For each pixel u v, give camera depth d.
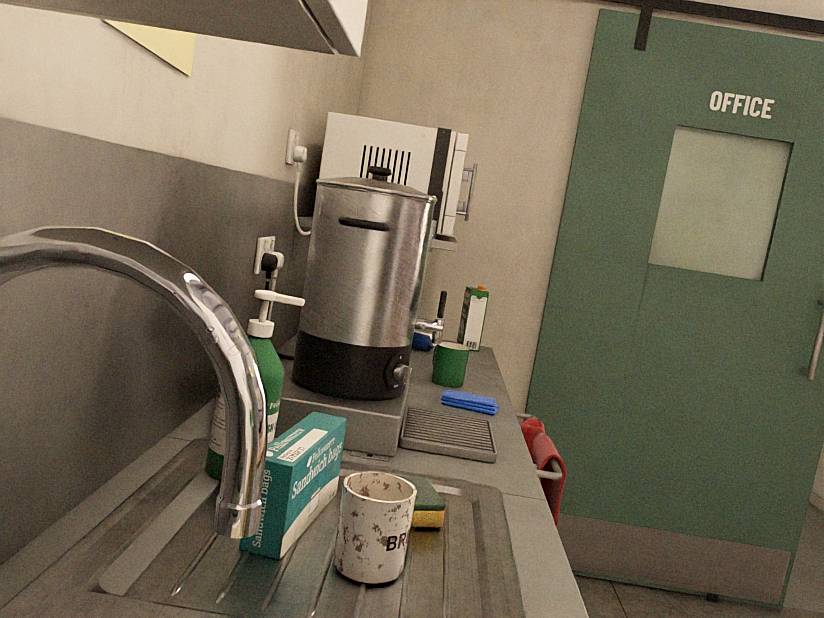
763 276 2.496
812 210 2.457
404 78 2.506
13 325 0.620
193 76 0.961
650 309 2.528
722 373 2.548
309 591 0.708
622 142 2.454
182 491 0.878
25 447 0.672
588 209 2.490
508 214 2.554
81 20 0.667
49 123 0.642
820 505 3.884
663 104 2.431
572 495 2.634
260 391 0.371
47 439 0.710
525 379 2.633
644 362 2.555
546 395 2.587
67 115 0.669
